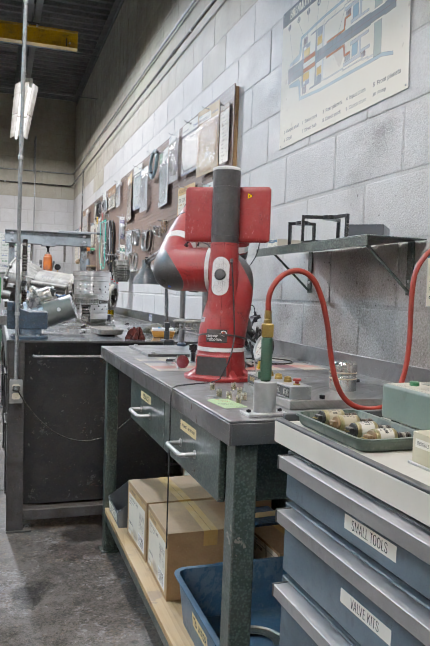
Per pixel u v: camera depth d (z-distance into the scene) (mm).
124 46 6138
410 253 1811
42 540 2823
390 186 1920
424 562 758
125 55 6076
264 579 1876
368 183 2041
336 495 900
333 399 1400
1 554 2654
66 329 3708
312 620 974
